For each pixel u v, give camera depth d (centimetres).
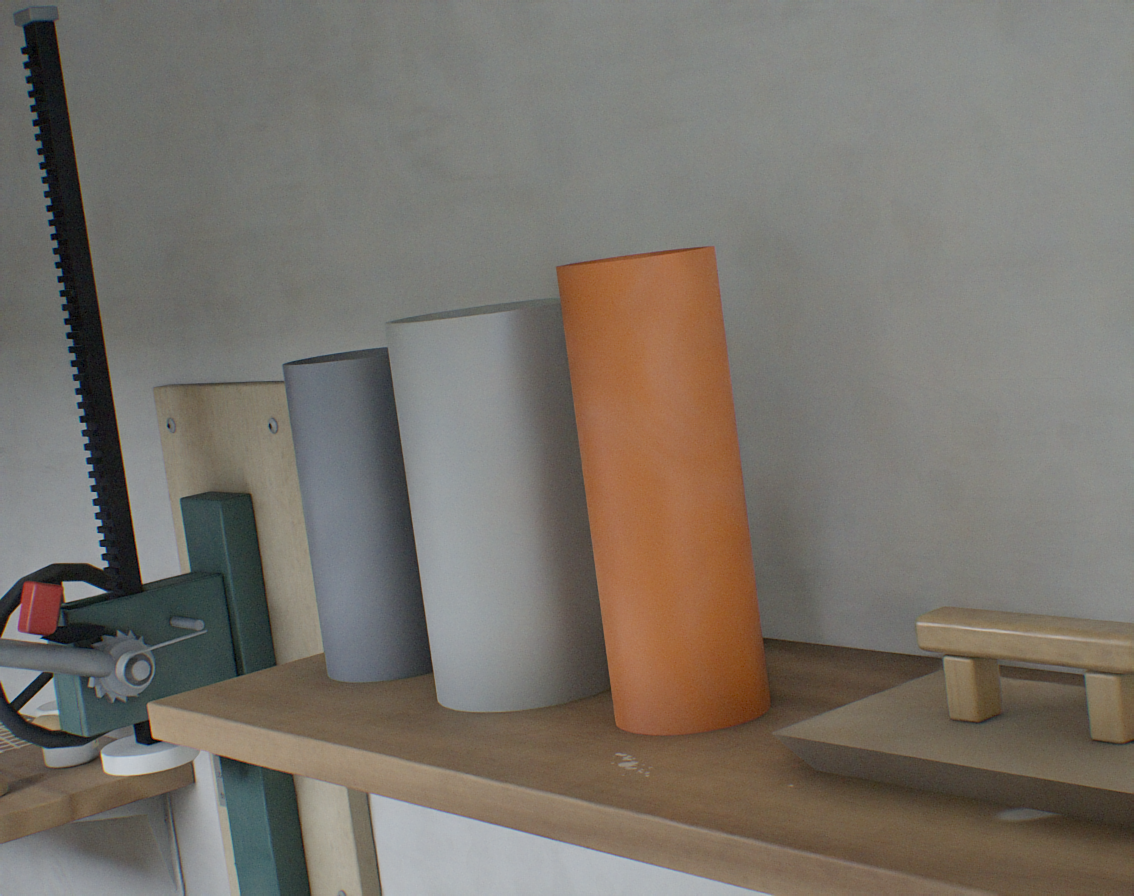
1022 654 80.1
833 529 106.6
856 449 104.4
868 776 83.1
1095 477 93.2
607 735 95.7
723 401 94.1
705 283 93.3
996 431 97.2
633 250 115.0
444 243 128.7
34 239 173.9
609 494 94.0
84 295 143.1
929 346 99.5
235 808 153.6
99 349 143.8
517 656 102.3
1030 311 94.4
